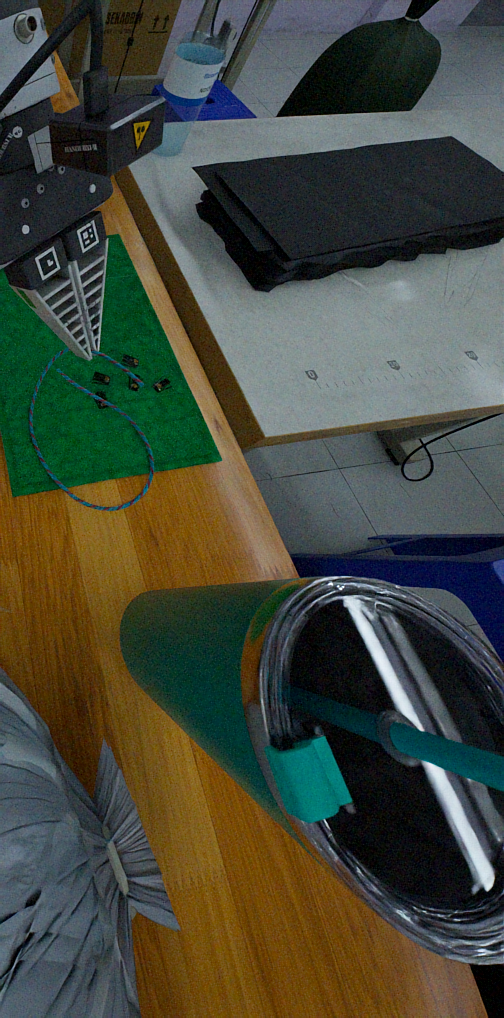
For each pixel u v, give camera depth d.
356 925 0.219
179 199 0.553
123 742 0.258
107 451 0.356
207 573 0.311
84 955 0.163
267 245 0.436
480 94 2.337
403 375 0.412
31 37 0.204
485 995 0.484
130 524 0.328
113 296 0.451
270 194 0.474
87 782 0.248
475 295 0.474
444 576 0.658
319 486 1.094
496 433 1.192
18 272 0.272
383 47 1.137
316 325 0.443
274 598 0.142
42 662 0.279
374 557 0.788
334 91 1.240
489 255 0.512
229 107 1.293
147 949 0.214
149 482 0.341
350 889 0.103
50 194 0.253
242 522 0.332
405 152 0.533
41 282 0.274
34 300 0.288
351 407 0.391
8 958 0.147
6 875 0.162
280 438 0.382
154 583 0.306
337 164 0.511
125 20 2.073
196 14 2.520
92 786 0.247
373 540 1.025
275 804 0.119
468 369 0.418
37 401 0.380
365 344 0.432
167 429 0.369
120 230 0.516
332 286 0.475
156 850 0.234
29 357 0.406
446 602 0.955
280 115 1.423
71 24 0.161
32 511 0.331
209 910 0.222
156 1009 0.203
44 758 0.204
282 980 0.209
